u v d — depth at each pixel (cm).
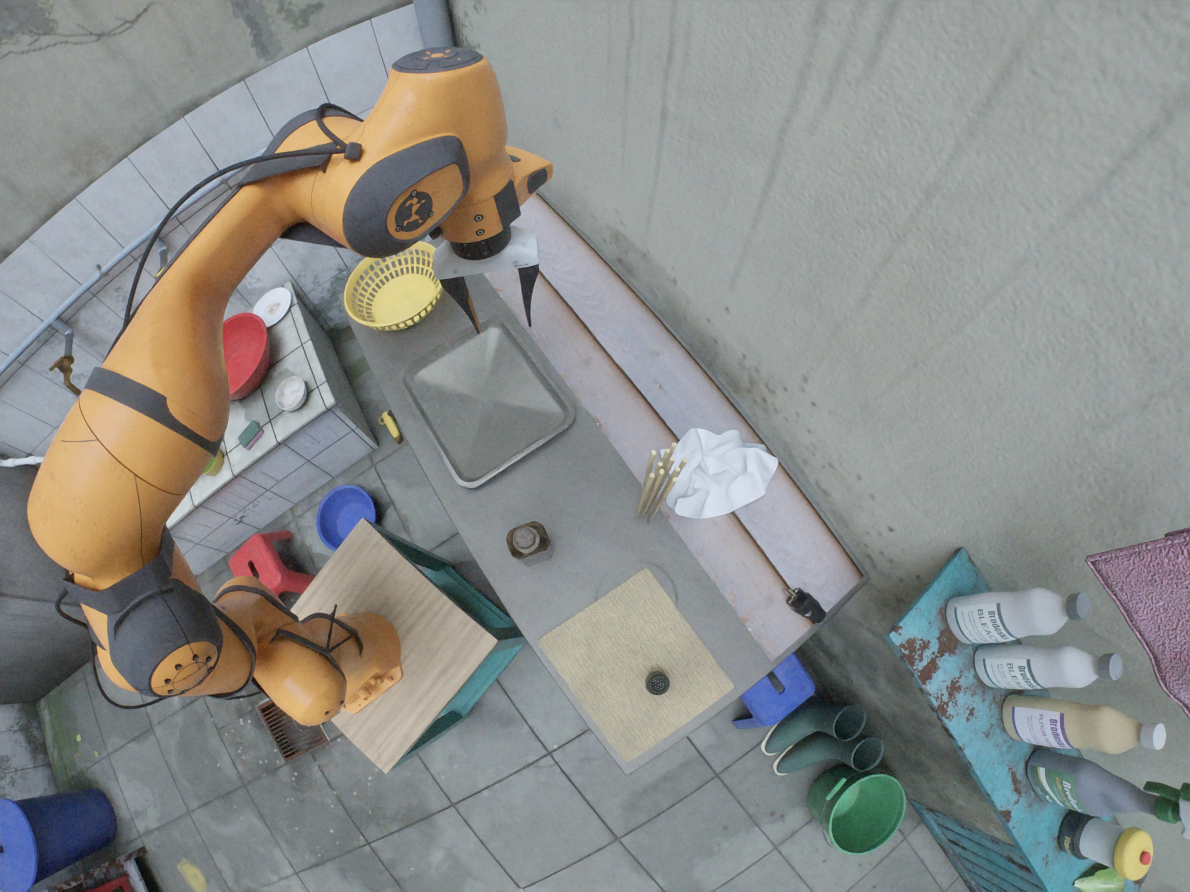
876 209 46.3
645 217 91.7
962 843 100.3
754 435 96.1
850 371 66.7
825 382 73.5
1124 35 14.8
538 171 42.4
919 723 94.5
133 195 88.6
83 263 89.5
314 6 82.6
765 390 90.9
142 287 111.6
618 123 78.3
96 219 84.5
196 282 27.4
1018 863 73.3
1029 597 40.5
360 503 168.0
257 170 29.1
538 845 125.6
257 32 79.0
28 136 56.3
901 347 55.0
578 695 78.5
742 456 89.4
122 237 94.6
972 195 34.3
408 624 89.2
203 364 25.6
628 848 125.3
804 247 60.8
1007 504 48.7
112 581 22.6
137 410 20.9
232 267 30.8
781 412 90.0
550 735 140.8
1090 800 33.7
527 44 82.7
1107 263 25.0
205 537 142.1
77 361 107.9
